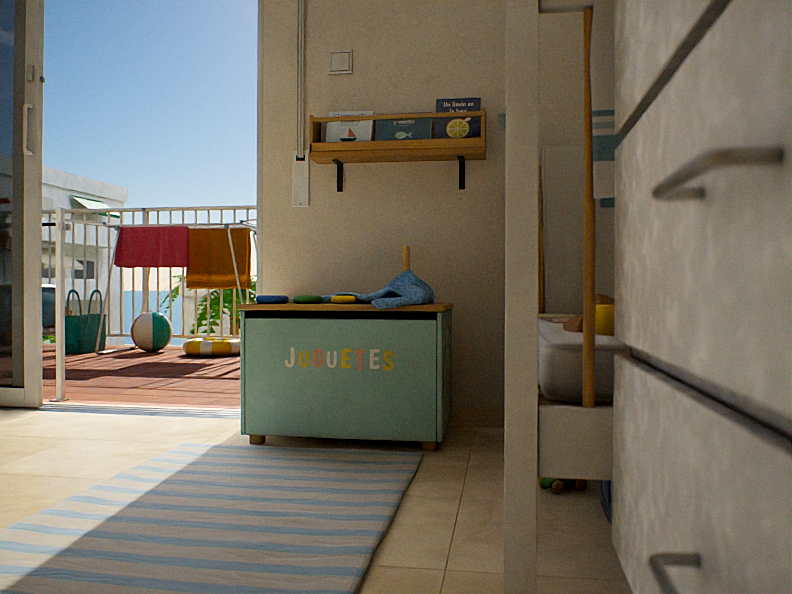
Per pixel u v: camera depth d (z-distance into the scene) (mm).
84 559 1153
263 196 2444
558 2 955
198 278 5075
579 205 2166
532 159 954
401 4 2360
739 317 406
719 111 444
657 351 627
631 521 746
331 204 2405
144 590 1038
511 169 959
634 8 737
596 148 948
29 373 2625
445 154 2233
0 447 1990
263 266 2446
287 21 2424
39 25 2607
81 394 3015
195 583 1066
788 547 330
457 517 1406
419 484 1646
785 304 338
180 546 1220
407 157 2282
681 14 539
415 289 2025
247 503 1473
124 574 1095
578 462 957
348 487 1596
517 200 958
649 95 696
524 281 957
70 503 1443
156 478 1661
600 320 1163
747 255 393
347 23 2390
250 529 1312
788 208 335
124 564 1136
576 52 2270
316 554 1189
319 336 2015
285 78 2427
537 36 951
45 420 2410
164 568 1122
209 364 4259
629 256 772
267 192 2441
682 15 536
